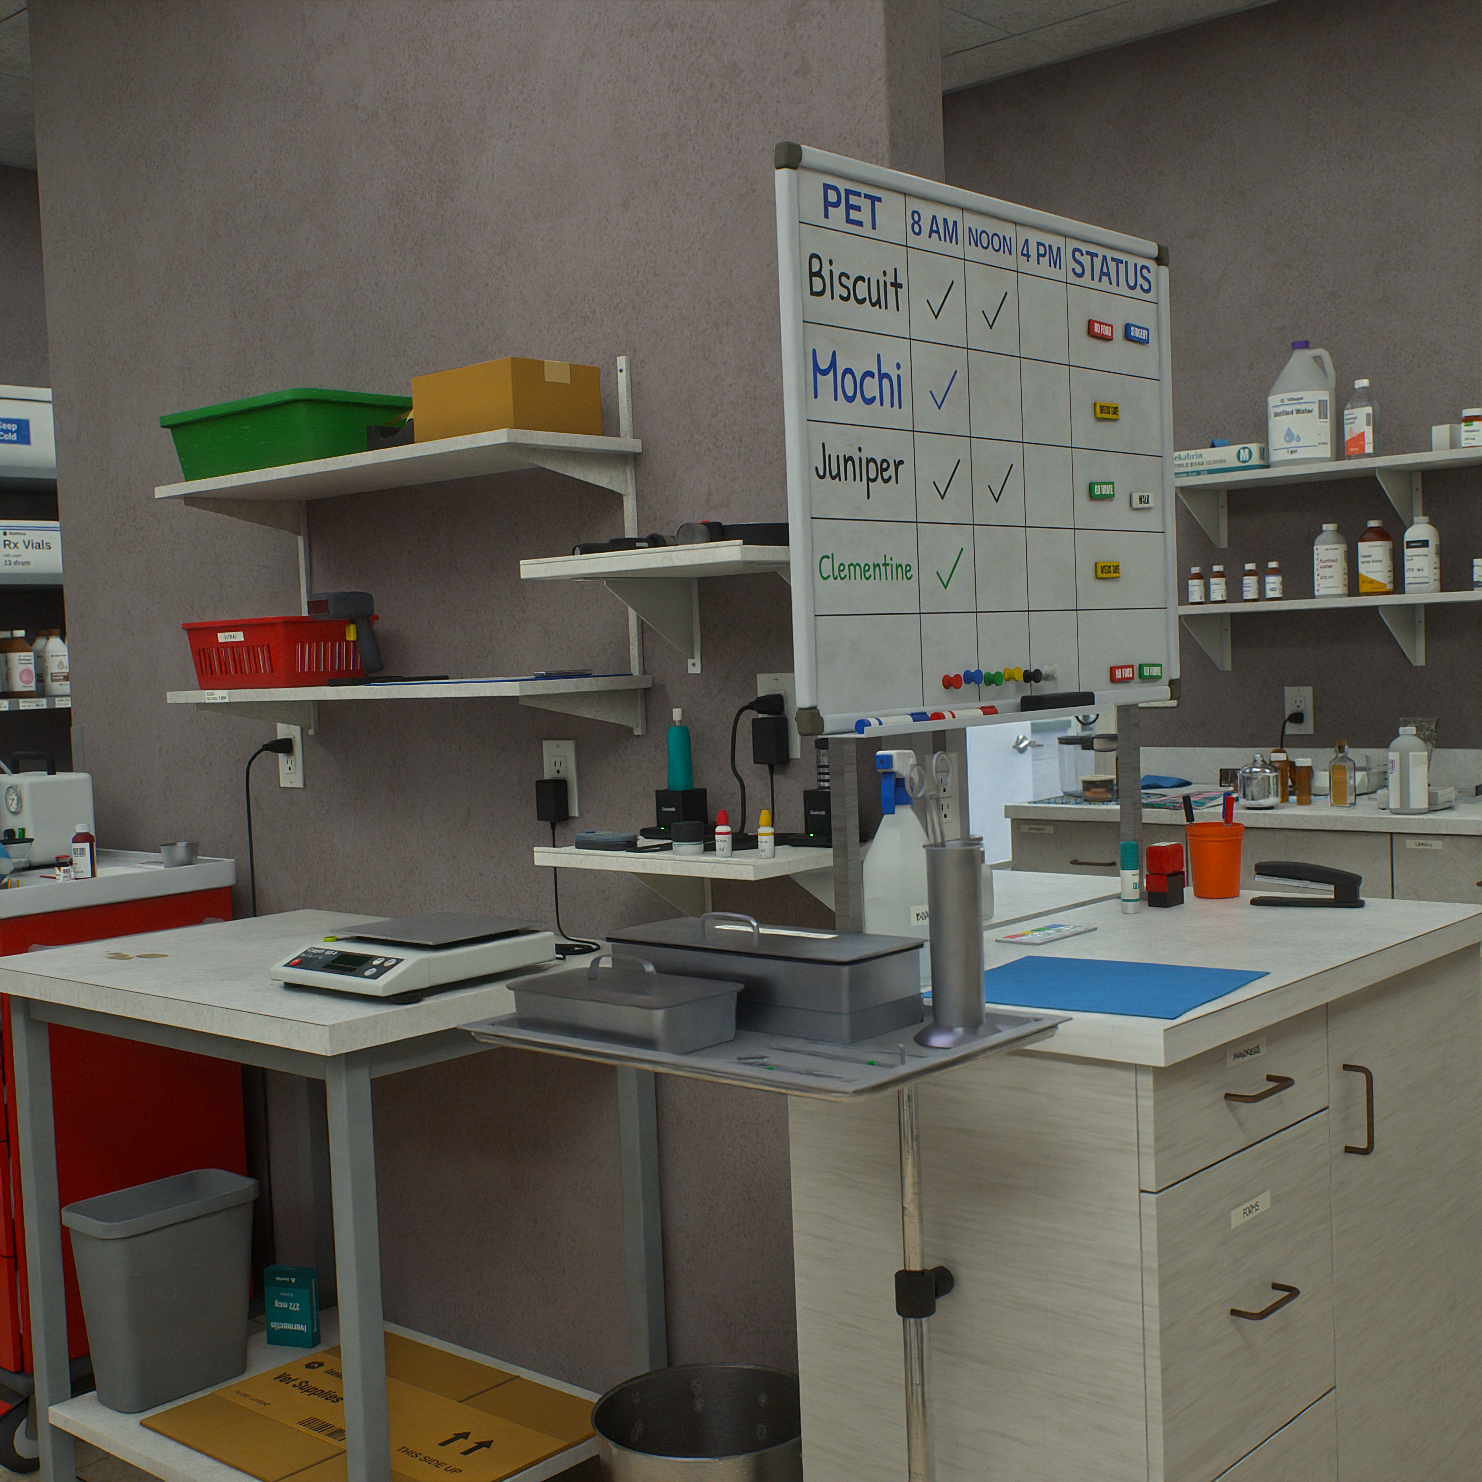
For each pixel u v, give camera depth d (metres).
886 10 2.266
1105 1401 1.848
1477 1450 2.446
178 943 2.856
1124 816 2.650
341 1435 2.610
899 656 2.198
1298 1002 1.985
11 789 3.382
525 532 2.763
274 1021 2.233
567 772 2.730
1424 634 4.183
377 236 2.947
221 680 2.933
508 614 2.801
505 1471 2.473
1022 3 4.267
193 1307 2.793
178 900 3.172
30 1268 2.784
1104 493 2.537
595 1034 1.698
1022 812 4.188
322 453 2.740
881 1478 2.050
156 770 3.501
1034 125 4.769
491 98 2.746
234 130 3.187
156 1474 2.576
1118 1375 1.836
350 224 2.991
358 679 2.736
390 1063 2.278
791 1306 2.514
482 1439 2.577
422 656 2.945
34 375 5.313
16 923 2.955
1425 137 4.107
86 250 3.538
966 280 2.297
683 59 2.486
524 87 2.697
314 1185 3.136
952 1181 1.956
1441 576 4.152
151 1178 3.137
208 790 3.386
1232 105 4.405
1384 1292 2.212
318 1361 2.892
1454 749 4.142
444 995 2.317
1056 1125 1.864
